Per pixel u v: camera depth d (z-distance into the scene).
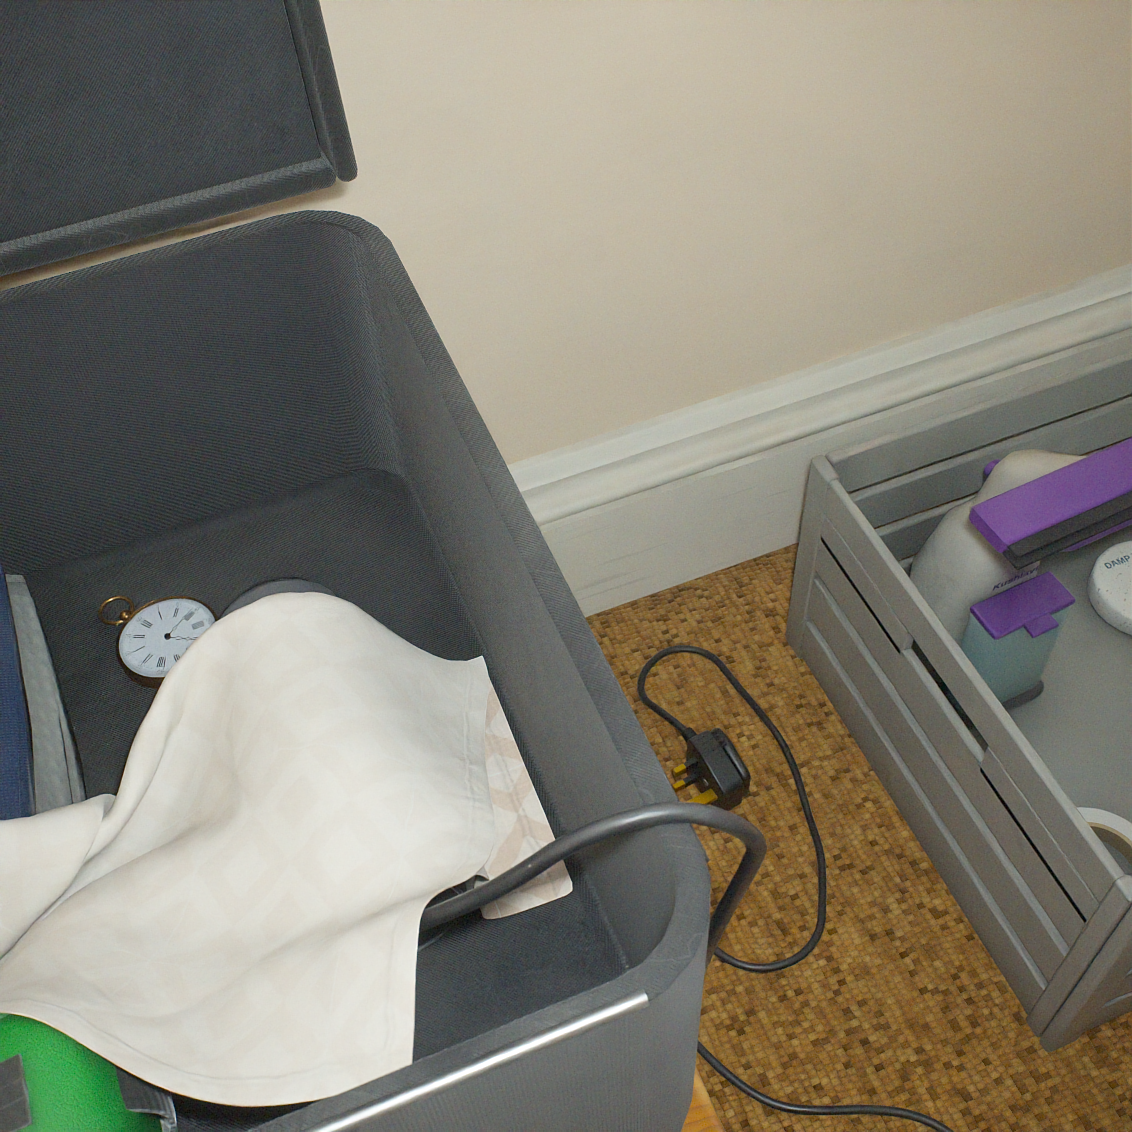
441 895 0.451
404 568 0.598
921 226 0.880
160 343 0.536
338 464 0.624
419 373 0.489
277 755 0.461
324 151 0.538
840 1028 0.822
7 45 0.463
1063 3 0.786
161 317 0.528
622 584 1.013
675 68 0.716
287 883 0.438
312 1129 0.307
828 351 0.938
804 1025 0.825
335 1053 0.368
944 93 0.802
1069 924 0.725
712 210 0.800
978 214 0.893
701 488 0.962
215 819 0.477
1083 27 0.806
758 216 0.818
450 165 0.707
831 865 0.890
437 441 0.502
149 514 0.602
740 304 0.869
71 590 0.599
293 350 0.565
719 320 0.873
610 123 0.726
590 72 0.698
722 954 0.849
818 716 0.962
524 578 0.418
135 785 0.478
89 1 0.463
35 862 0.451
